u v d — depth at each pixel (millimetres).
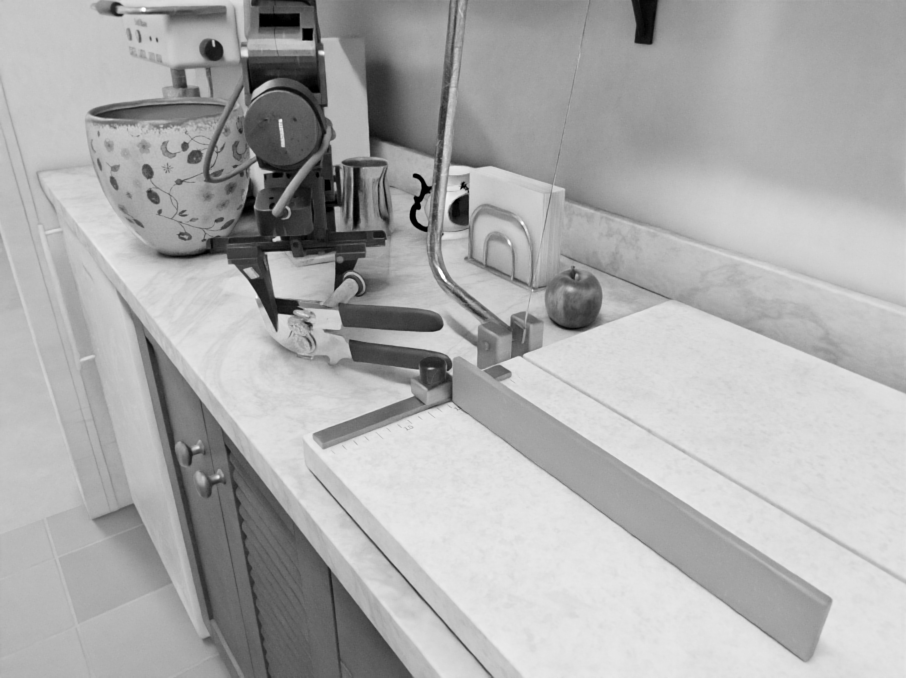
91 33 1412
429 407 583
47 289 1540
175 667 1422
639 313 755
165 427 1093
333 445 536
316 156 591
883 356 676
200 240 970
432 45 1155
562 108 958
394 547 455
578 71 917
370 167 1023
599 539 448
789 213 737
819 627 353
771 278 751
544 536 450
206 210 937
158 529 1497
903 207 645
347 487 496
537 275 883
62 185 1344
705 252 810
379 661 547
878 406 591
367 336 777
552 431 488
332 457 524
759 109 732
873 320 675
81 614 1539
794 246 742
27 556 1693
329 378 695
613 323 732
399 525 459
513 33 995
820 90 677
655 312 758
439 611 424
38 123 1416
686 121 807
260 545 803
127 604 1565
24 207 1454
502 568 426
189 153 885
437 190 699
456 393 580
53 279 1463
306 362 724
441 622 431
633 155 882
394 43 1242
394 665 521
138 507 1729
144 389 1153
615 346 686
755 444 541
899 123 628
